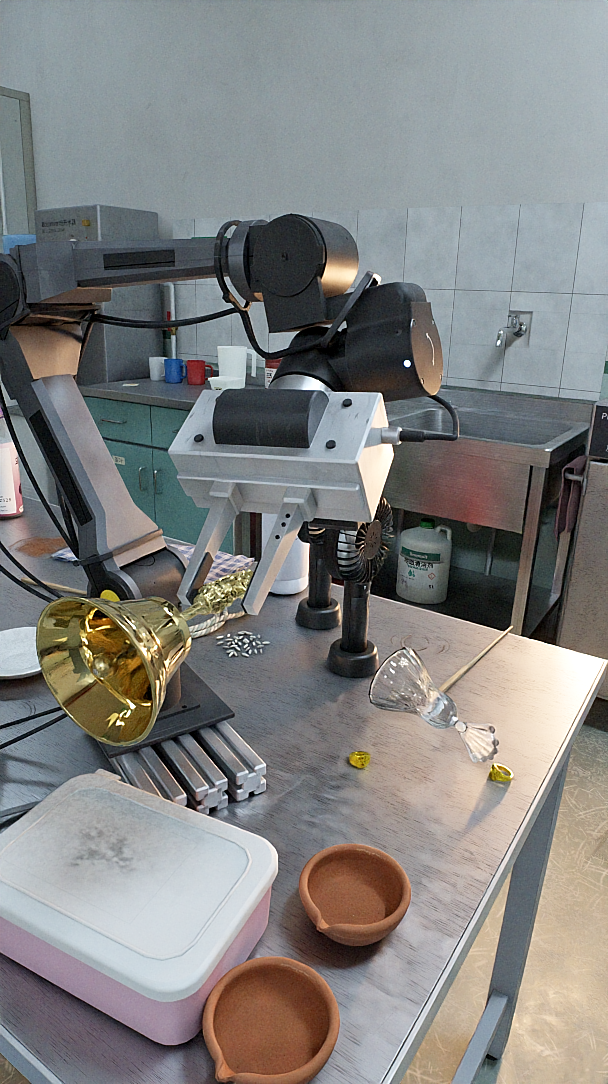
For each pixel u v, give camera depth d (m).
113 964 0.381
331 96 2.422
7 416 0.613
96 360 3.142
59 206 3.331
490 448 1.876
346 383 0.460
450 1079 1.054
